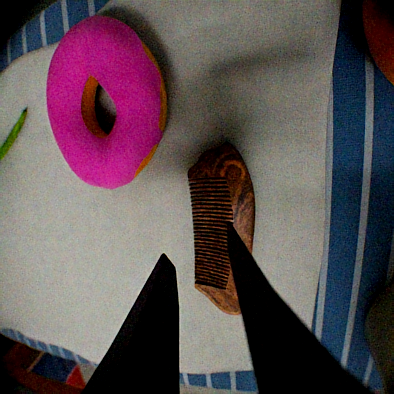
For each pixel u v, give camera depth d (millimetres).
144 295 83
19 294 292
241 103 159
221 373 241
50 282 263
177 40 155
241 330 216
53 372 1046
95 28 128
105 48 130
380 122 141
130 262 222
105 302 247
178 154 180
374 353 162
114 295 241
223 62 153
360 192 158
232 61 152
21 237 254
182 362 247
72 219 224
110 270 232
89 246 229
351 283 179
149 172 190
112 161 150
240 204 170
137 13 155
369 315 177
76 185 211
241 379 238
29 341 327
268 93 153
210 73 157
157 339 79
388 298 162
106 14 159
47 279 263
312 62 140
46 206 228
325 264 179
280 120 156
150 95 139
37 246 250
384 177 150
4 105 205
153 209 199
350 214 164
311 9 131
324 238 173
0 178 236
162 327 83
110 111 182
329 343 200
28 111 200
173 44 157
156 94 141
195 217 185
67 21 168
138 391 65
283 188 168
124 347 67
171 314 90
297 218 172
